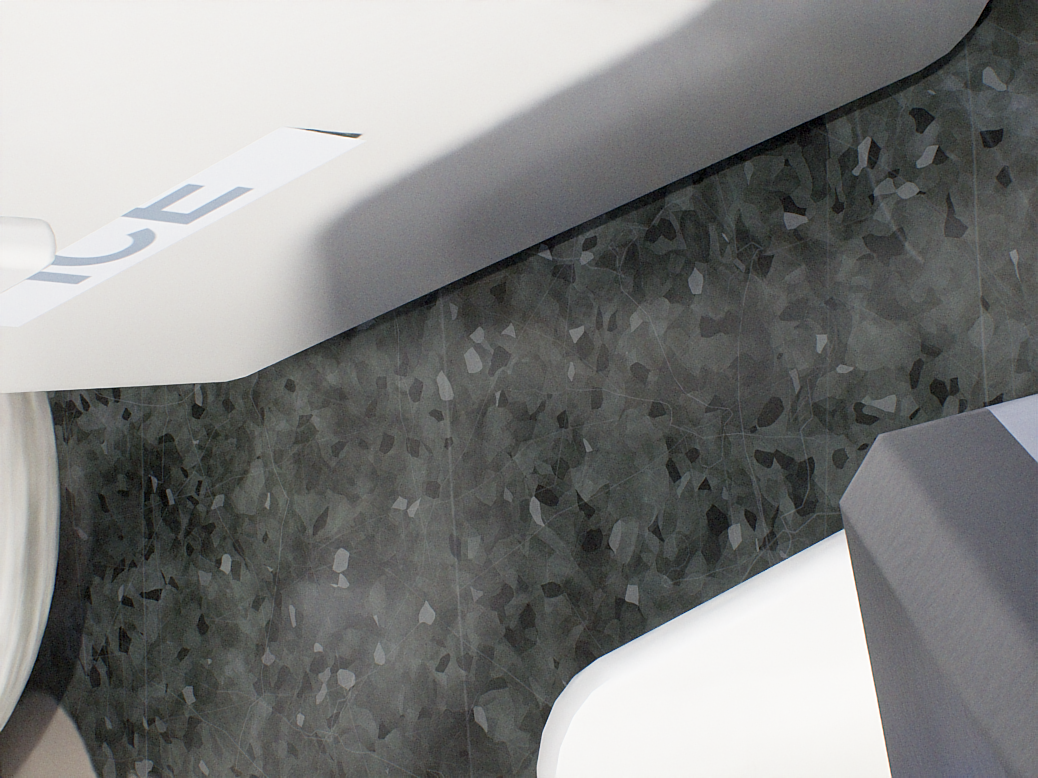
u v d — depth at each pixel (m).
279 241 0.263
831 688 0.228
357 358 0.325
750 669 0.210
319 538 0.329
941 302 0.262
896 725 0.083
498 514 0.307
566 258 0.299
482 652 0.308
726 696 0.214
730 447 0.282
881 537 0.078
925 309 0.264
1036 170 0.254
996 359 0.257
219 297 0.282
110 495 0.361
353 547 0.325
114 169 0.222
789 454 0.276
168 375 0.318
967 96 0.260
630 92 0.239
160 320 0.286
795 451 0.275
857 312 0.270
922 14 0.244
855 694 0.233
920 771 0.080
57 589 0.370
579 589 0.297
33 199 0.225
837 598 0.191
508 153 0.250
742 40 0.230
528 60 0.220
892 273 0.267
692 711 0.212
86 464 0.365
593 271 0.296
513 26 0.209
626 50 0.225
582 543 0.297
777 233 0.277
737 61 0.237
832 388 0.272
